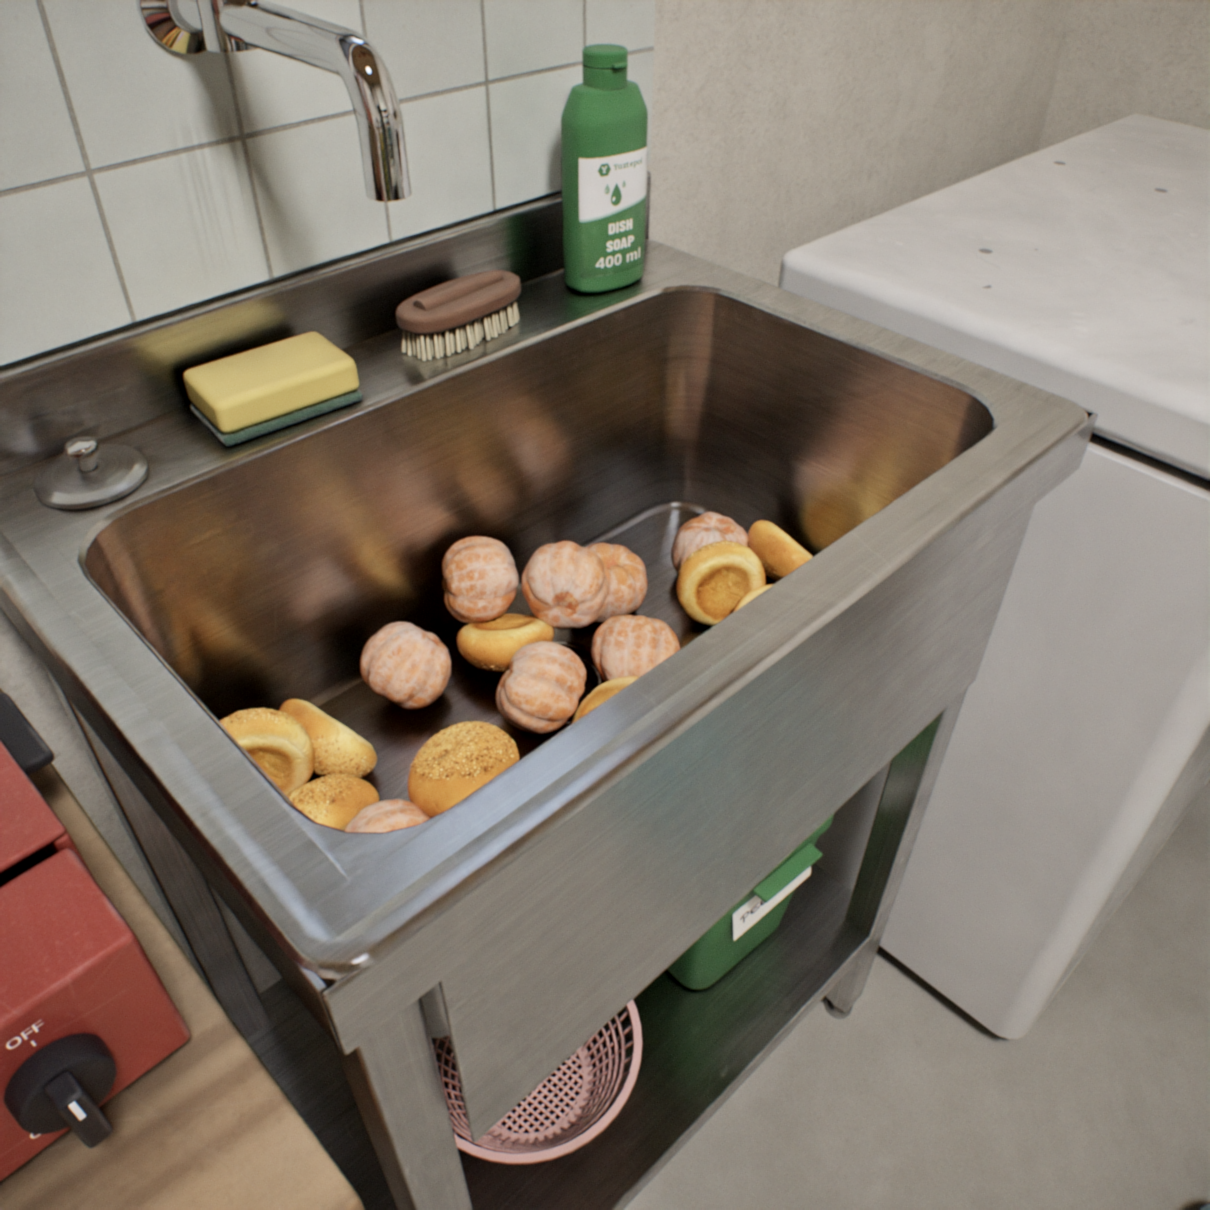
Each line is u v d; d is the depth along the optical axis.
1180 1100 1.152
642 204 0.805
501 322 0.767
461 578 0.757
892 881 1.033
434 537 0.780
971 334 0.790
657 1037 1.008
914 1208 1.065
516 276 0.772
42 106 0.545
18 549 0.560
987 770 0.990
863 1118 1.139
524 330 0.775
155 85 0.581
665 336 0.865
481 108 0.746
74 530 0.575
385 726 0.747
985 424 0.701
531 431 0.805
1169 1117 1.137
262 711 0.625
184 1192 0.347
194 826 0.416
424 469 0.744
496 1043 0.497
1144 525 0.756
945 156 1.257
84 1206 0.343
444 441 0.745
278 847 0.409
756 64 0.938
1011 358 0.774
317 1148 0.360
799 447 0.848
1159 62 1.264
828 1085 1.168
